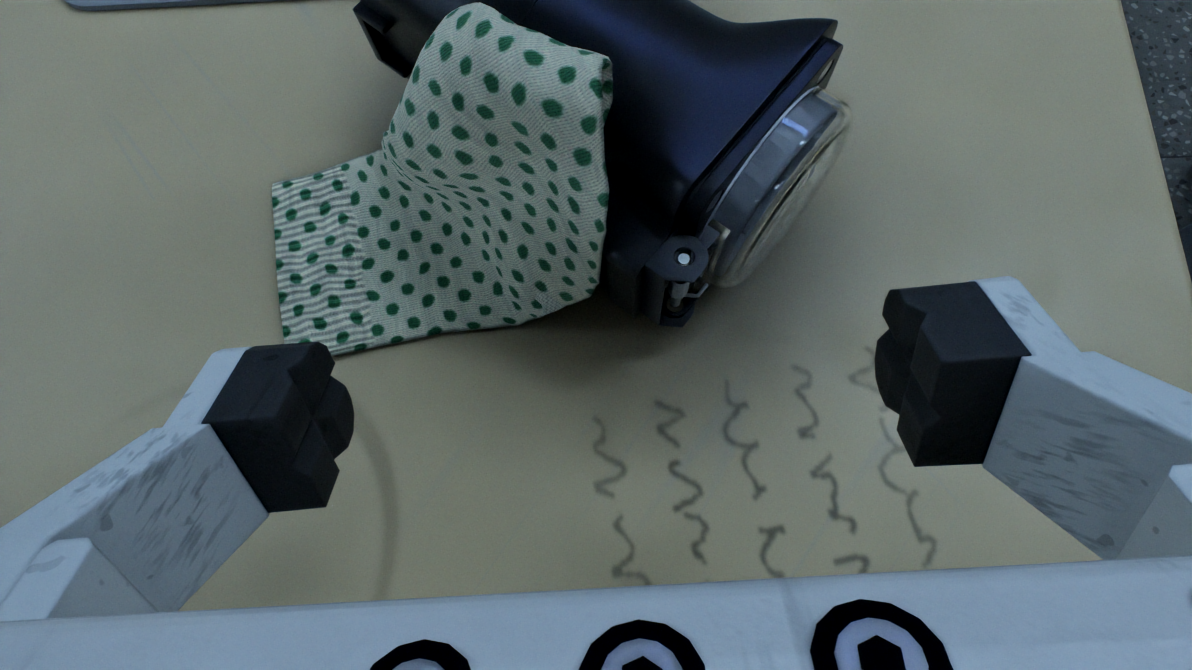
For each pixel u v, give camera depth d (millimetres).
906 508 168
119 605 72
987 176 192
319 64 217
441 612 51
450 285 190
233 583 173
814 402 177
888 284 185
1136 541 65
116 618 55
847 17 210
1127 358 175
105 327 196
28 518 74
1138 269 182
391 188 192
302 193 200
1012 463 82
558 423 180
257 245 200
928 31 207
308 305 190
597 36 147
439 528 174
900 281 185
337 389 103
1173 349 175
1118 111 196
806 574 165
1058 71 200
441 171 155
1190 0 1070
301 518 177
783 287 187
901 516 168
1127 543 66
